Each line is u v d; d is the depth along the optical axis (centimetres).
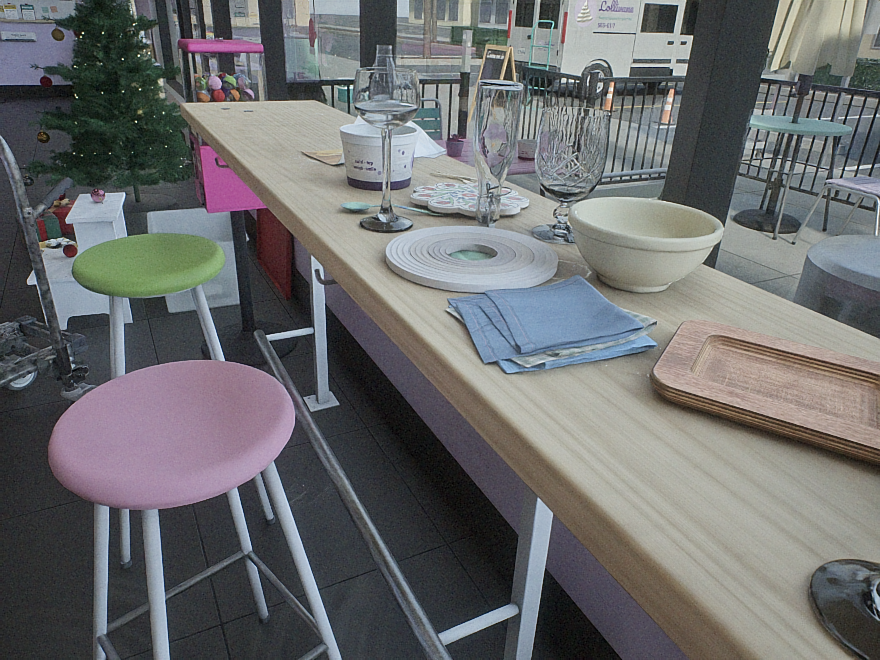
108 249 154.6
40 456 202.8
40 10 880.5
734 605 32.0
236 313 301.9
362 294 69.2
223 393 99.3
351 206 92.1
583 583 135.8
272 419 94.1
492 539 169.1
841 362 51.9
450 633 115.0
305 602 157.0
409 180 105.4
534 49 1145.8
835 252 161.4
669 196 105.3
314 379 251.1
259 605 146.8
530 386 50.1
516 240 79.3
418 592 160.9
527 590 117.6
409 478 200.1
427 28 1773.9
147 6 721.5
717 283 71.6
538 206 97.7
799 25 406.9
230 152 125.4
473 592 161.6
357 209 89.9
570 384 50.6
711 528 36.8
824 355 52.9
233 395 98.9
